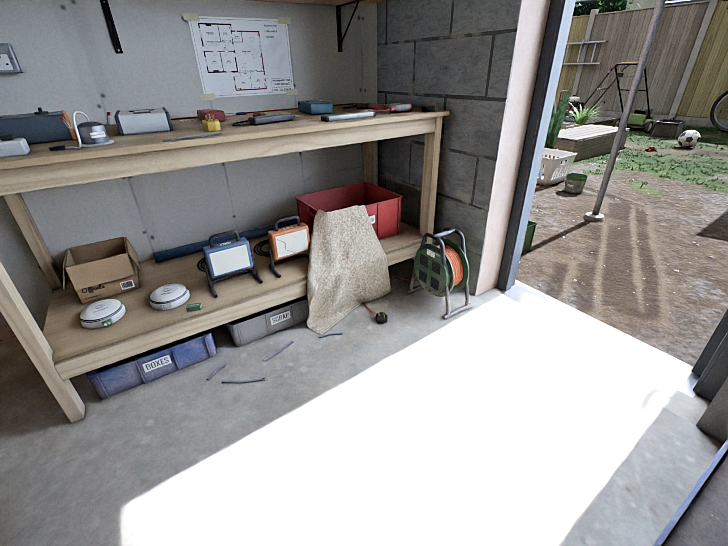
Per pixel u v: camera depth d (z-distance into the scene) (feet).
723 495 2.561
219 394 4.254
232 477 3.381
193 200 5.563
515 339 4.970
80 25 4.134
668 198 9.812
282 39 5.331
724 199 9.639
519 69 4.388
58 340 3.884
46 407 4.146
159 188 5.242
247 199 6.021
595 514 3.026
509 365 4.546
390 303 5.798
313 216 5.501
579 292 5.937
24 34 3.926
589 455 3.481
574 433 3.692
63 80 4.240
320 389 4.283
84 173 3.141
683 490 3.174
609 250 7.218
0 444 3.740
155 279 4.980
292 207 6.533
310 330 5.252
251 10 4.985
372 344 4.954
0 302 3.176
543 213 9.065
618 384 4.234
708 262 6.697
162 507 3.162
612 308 5.532
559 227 8.278
